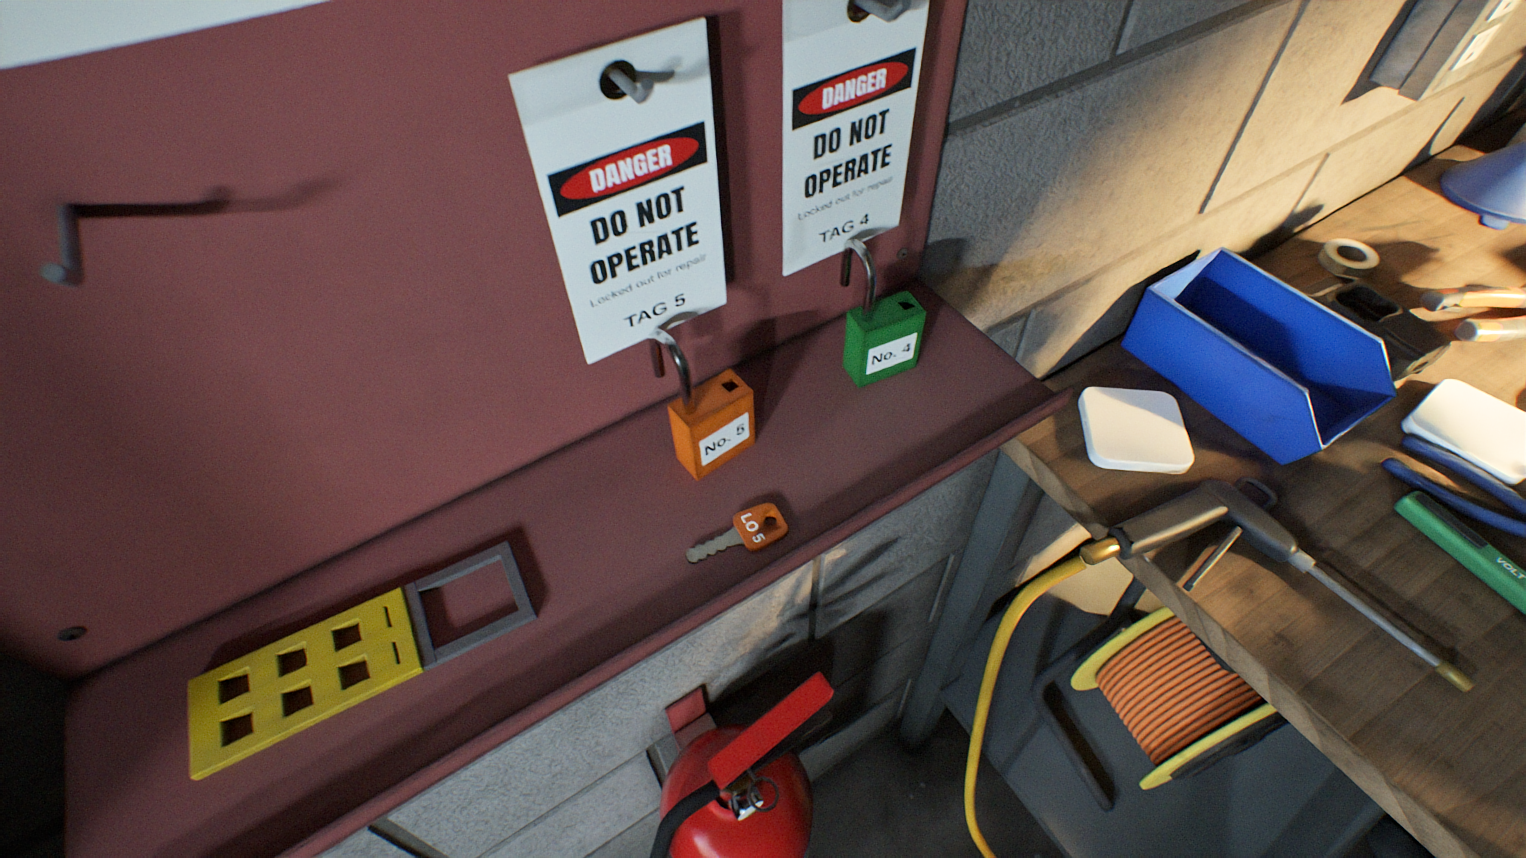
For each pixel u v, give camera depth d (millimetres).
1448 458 652
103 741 324
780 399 438
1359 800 1012
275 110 242
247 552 345
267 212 259
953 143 443
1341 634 565
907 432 420
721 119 337
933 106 405
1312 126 706
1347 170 834
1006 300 597
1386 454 668
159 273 253
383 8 240
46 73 209
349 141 259
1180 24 490
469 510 393
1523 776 504
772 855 678
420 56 254
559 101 273
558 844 829
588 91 276
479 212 302
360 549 380
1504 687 540
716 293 379
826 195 378
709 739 737
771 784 701
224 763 312
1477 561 587
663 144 307
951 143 442
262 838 298
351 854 590
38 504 281
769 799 692
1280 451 658
